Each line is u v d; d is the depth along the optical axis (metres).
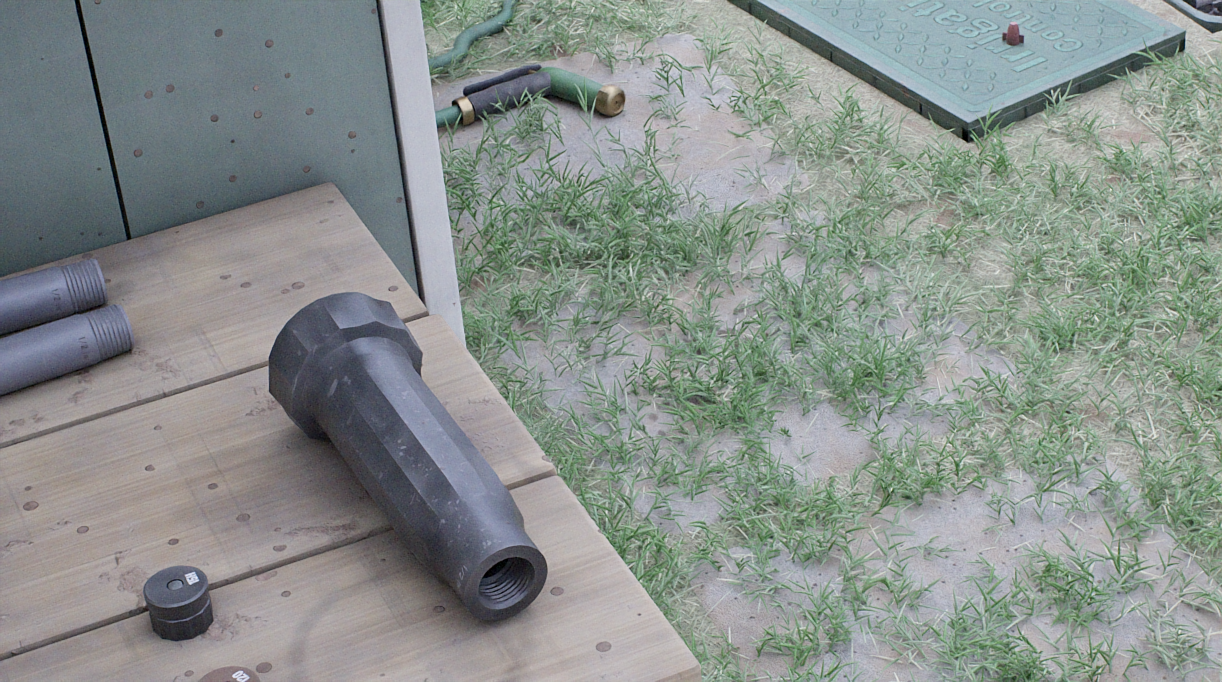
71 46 1.054
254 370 1.016
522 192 2.748
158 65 1.076
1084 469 2.306
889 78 2.921
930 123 2.879
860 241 2.678
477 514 0.868
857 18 3.042
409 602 0.889
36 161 1.073
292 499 0.943
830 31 3.020
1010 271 2.618
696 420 2.400
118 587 0.909
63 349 1.011
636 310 2.608
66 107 1.067
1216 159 2.731
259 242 1.094
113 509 0.947
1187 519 2.240
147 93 1.081
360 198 1.151
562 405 2.451
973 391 2.436
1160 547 2.236
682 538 2.303
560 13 3.160
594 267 2.686
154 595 0.877
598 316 2.604
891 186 2.742
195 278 1.075
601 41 3.103
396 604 0.889
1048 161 2.791
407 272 1.182
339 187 1.144
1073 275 2.581
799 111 2.924
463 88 3.026
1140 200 2.698
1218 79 2.910
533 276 2.681
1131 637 2.143
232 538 0.927
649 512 2.322
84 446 0.981
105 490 0.957
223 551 0.921
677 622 2.199
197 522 0.936
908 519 2.295
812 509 2.314
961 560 2.242
